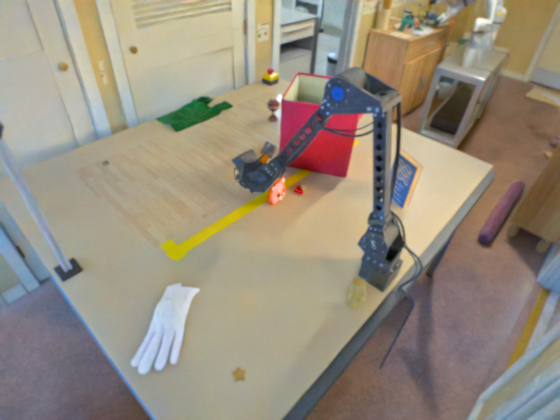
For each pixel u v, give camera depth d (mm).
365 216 1212
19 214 1148
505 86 4152
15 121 1392
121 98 1647
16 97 1348
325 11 5159
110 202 1209
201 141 1528
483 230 2154
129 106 1696
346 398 1462
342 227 1167
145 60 1659
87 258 1024
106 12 1421
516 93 4008
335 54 3226
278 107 1637
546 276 1903
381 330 1704
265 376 794
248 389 771
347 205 1251
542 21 3923
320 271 1026
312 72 3133
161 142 1509
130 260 1026
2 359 1512
